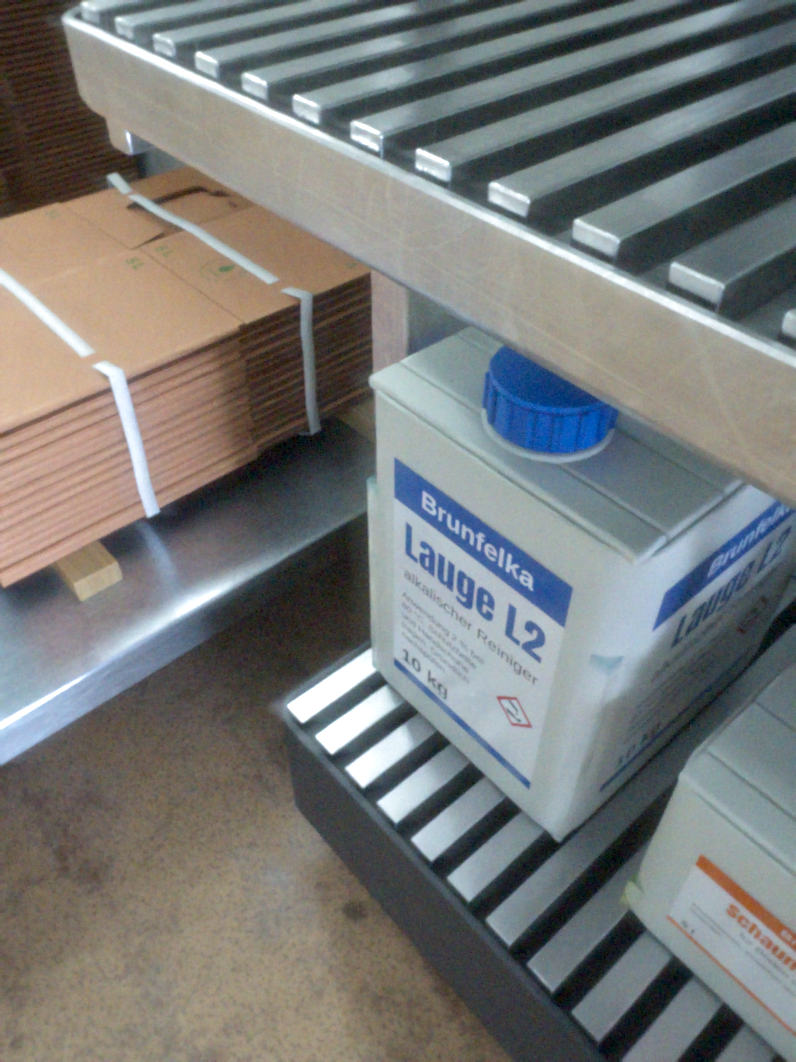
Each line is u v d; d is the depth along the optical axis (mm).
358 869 666
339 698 645
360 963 700
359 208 219
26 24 1193
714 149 223
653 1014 613
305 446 879
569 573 415
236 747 840
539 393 411
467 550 474
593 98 228
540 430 414
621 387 180
